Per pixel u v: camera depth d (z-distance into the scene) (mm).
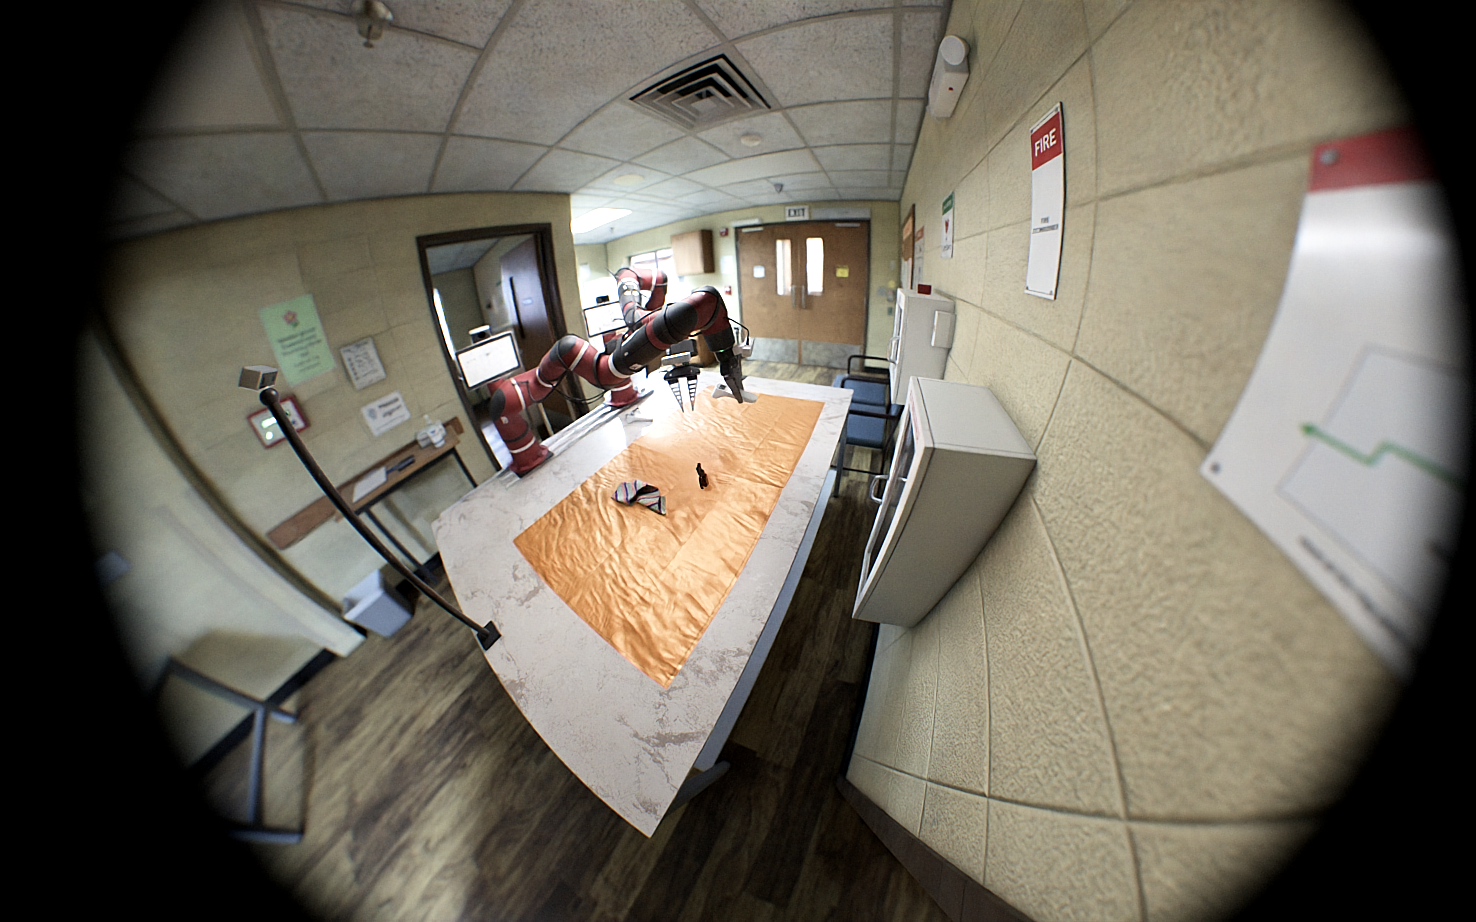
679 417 1324
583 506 771
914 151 1388
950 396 478
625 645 401
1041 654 142
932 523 397
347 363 467
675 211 3308
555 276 1825
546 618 408
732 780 417
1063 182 188
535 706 222
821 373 4008
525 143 778
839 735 571
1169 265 78
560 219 1709
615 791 134
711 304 671
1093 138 114
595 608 467
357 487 452
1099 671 70
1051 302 272
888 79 694
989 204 449
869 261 3320
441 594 765
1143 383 117
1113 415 154
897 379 995
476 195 991
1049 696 99
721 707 309
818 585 1273
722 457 1041
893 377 1125
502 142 679
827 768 453
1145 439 110
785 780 421
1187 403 71
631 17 326
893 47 495
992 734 127
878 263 3298
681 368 884
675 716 283
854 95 860
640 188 2086
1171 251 73
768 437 1155
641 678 342
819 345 4104
